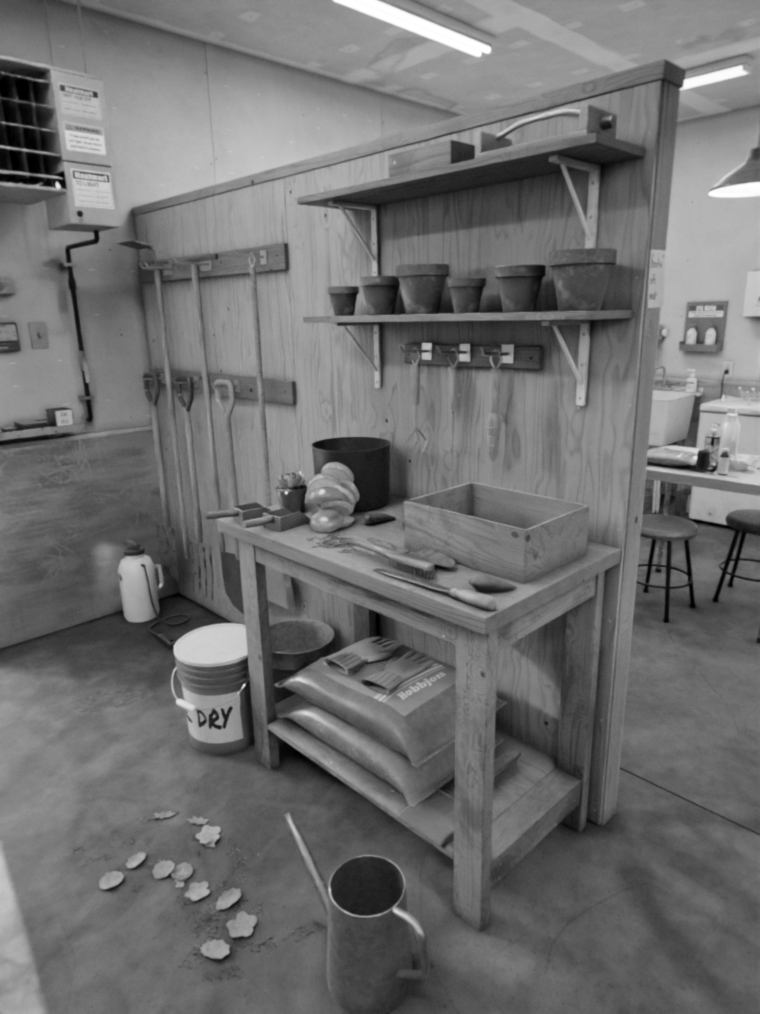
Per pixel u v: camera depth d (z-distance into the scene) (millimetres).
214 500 3109
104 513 3408
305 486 2169
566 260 1509
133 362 3400
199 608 3589
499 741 2082
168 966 1607
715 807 2084
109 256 3225
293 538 1903
